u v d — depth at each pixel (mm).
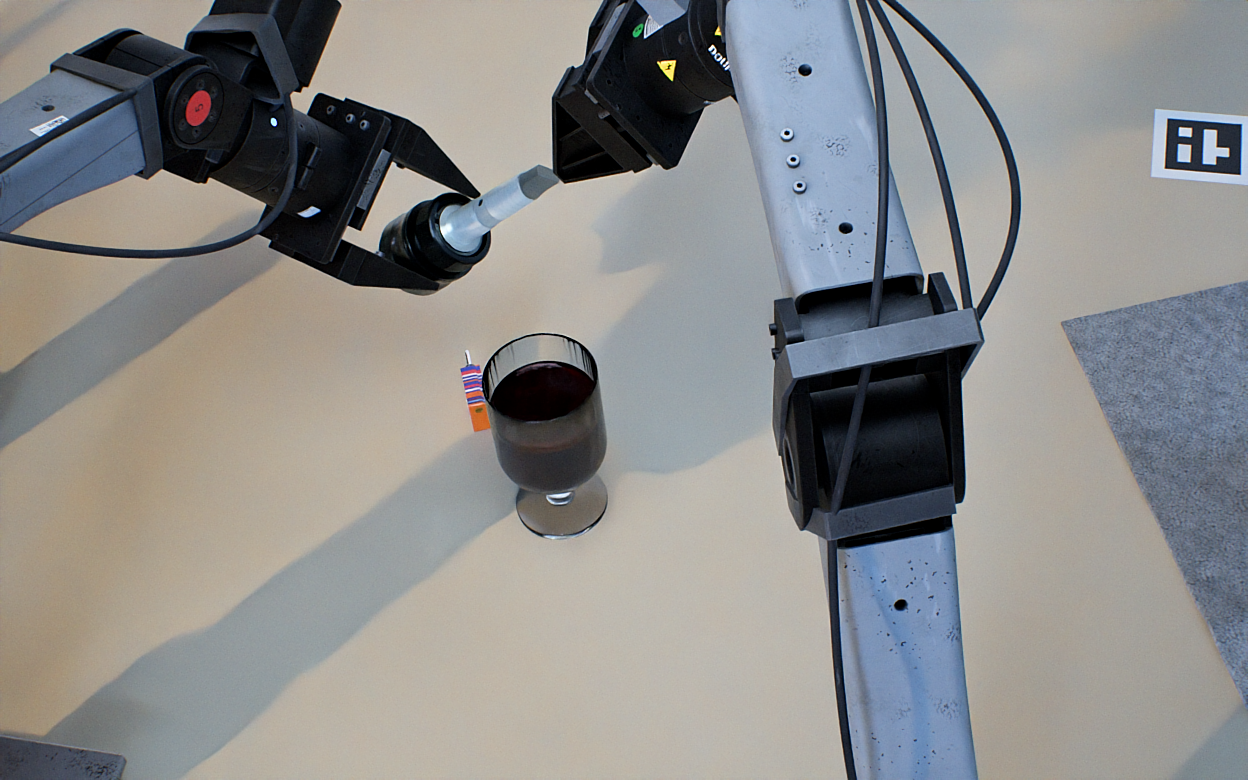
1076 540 1300
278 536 1356
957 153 1539
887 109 1577
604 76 1096
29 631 1322
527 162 1572
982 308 864
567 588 1309
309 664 1287
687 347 1435
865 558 919
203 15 1724
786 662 1259
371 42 1682
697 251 1495
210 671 1290
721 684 1252
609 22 1130
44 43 1717
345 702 1267
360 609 1312
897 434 900
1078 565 1287
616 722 1241
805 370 851
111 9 1740
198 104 1115
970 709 1226
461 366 1441
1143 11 1627
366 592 1320
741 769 1213
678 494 1351
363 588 1322
